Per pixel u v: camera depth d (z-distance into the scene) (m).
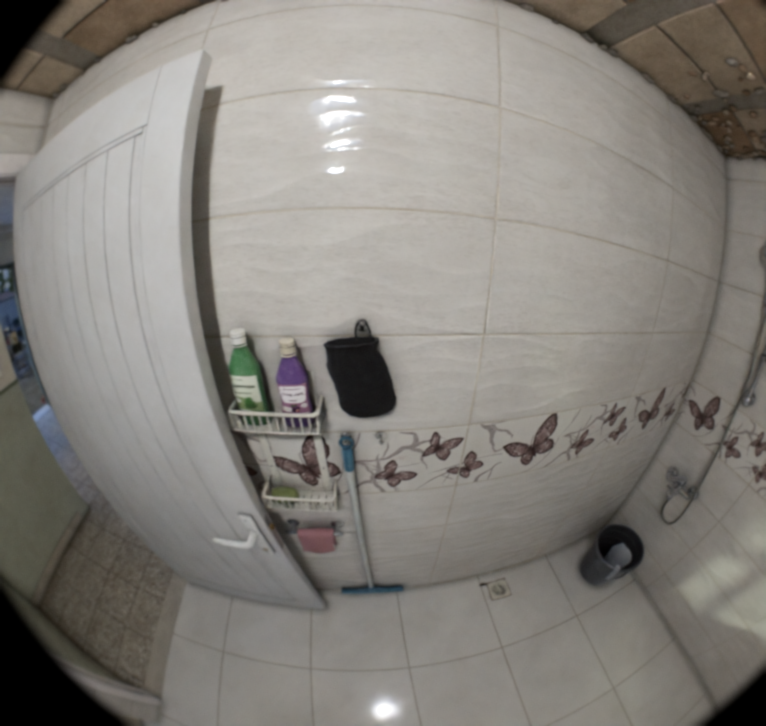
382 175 0.445
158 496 0.498
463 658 0.668
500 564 1.130
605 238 0.555
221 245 0.434
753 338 0.539
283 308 0.501
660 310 0.674
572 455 0.828
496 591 1.033
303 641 0.688
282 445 0.614
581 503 1.017
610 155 0.478
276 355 0.531
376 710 0.383
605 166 0.487
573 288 0.588
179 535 0.578
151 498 0.500
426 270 0.521
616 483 1.038
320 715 0.307
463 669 0.607
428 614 0.923
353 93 0.375
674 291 0.662
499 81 0.395
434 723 0.320
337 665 0.598
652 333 0.701
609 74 0.386
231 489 0.499
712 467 0.667
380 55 0.347
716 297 0.736
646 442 0.958
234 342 0.452
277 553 0.622
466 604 0.972
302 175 0.420
